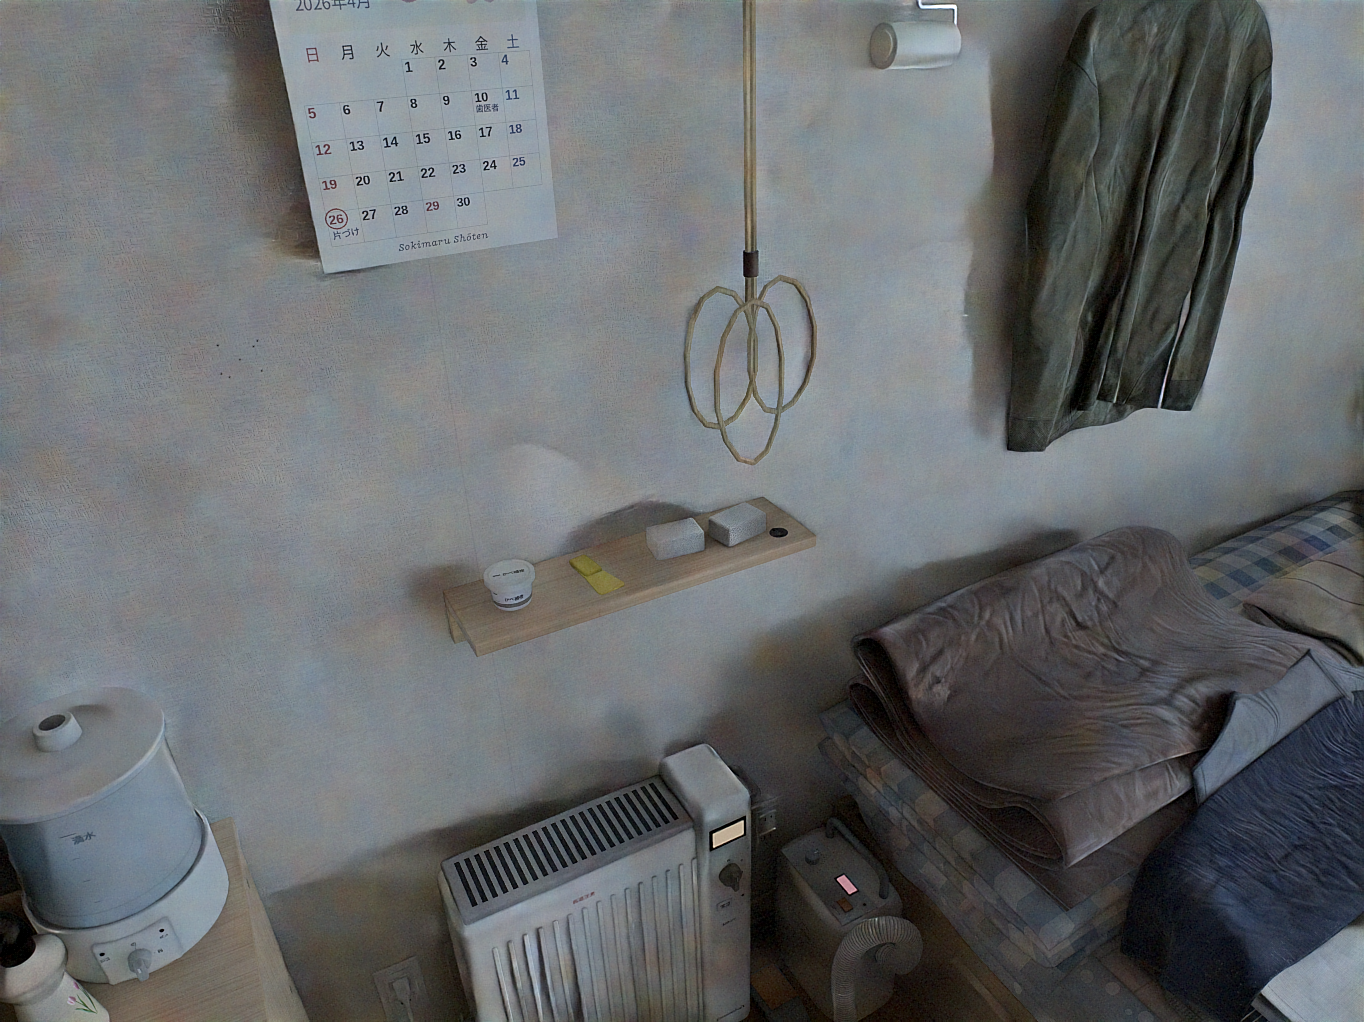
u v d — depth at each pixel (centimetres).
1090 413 163.1
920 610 147.2
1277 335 188.9
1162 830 129.0
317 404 102.8
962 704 142.5
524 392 114.2
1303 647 146.3
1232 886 117.3
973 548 168.9
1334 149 172.8
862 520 151.9
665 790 136.1
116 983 92.9
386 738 125.3
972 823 133.0
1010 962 138.2
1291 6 151.0
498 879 123.0
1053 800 117.3
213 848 101.2
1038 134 136.2
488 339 109.2
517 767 138.5
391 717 124.3
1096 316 152.4
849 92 118.4
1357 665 153.4
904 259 133.8
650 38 103.5
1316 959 110.2
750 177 109.4
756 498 138.9
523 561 117.5
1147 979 123.5
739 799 132.4
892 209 129.2
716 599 143.7
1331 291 192.3
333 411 103.9
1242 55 140.5
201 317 93.5
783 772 169.3
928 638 143.3
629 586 119.5
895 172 126.9
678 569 122.6
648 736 148.9
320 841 127.0
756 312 117.4
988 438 158.5
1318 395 207.1
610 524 128.4
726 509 136.2
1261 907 114.6
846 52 115.8
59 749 88.0
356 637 116.9
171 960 95.2
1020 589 151.7
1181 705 134.1
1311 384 203.6
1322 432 215.1
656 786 136.9
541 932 123.7
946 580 168.9
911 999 168.1
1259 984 106.5
